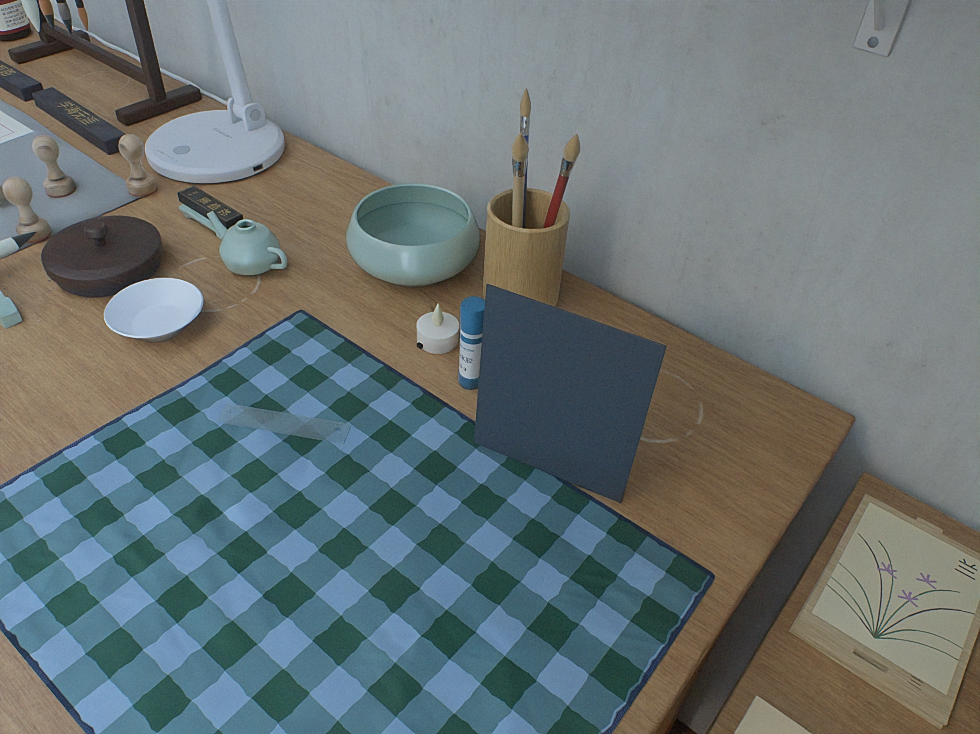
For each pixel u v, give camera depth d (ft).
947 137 1.671
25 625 1.545
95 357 2.121
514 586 1.667
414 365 2.160
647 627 1.612
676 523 1.812
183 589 1.622
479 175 2.654
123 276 2.270
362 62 2.739
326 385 2.083
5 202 2.645
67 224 2.566
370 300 2.361
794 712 1.662
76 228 2.400
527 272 2.206
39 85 3.222
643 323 2.344
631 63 2.069
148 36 2.993
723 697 3.323
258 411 2.001
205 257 2.480
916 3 1.580
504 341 1.699
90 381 2.054
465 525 1.776
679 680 1.534
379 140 2.898
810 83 1.798
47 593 1.599
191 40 3.364
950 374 1.940
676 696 1.519
